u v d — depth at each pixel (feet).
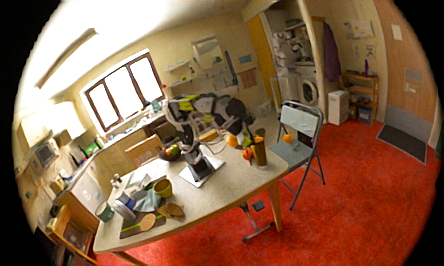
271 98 10.267
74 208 3.447
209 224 4.056
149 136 7.334
